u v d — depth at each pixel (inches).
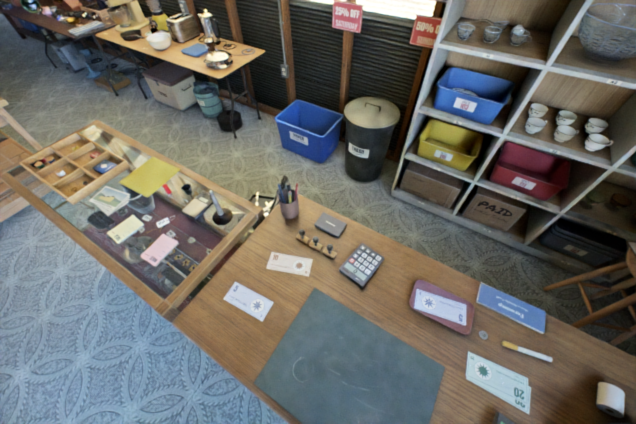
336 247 40.78
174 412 57.29
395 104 92.76
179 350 64.65
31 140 82.33
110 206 44.73
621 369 30.50
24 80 149.89
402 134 94.71
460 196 83.63
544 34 56.93
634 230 61.02
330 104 107.46
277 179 99.54
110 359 63.68
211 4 106.34
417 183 83.66
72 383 60.80
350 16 77.85
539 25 57.98
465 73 66.53
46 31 157.13
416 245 81.47
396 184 89.59
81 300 72.54
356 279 36.73
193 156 108.19
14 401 58.89
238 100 131.16
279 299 36.00
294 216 44.10
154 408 57.76
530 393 29.22
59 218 43.55
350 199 93.07
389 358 31.41
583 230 75.03
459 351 31.86
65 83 147.08
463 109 62.35
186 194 46.39
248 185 97.87
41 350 65.09
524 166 73.20
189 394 59.21
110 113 128.24
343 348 32.13
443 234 83.75
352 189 95.92
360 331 33.28
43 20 125.76
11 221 89.34
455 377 30.26
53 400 58.90
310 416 28.21
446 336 32.89
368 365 31.01
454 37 56.65
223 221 42.16
